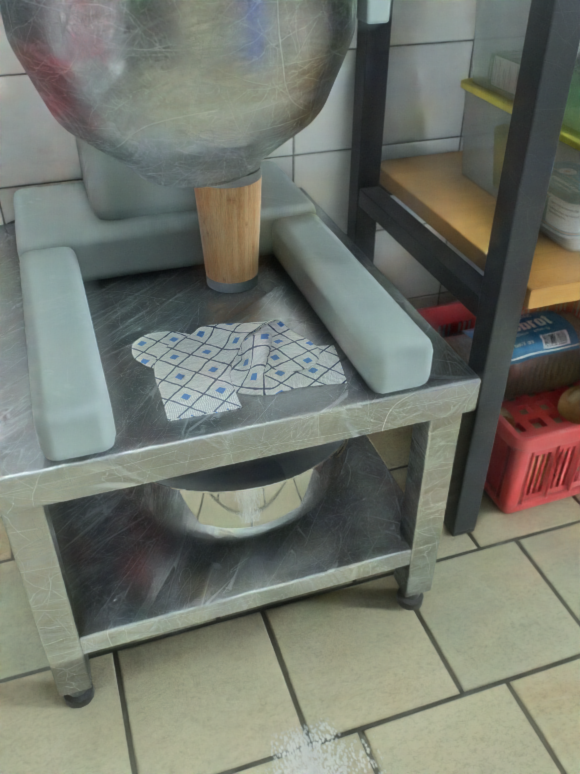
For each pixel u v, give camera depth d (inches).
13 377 31.59
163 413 29.59
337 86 46.71
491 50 48.68
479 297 37.08
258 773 33.64
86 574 36.39
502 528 45.69
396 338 29.72
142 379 31.47
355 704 36.35
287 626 39.97
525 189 32.20
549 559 43.73
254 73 22.73
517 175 32.00
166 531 38.68
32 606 31.15
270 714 35.93
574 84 38.51
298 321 35.32
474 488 43.02
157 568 36.70
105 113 23.70
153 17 21.13
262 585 35.86
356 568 37.01
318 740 34.95
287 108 24.70
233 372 31.73
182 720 35.68
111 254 37.68
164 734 35.12
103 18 21.32
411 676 37.57
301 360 32.32
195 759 34.16
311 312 36.00
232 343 32.99
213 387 30.77
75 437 26.49
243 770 33.79
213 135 24.17
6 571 42.97
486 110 51.05
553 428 52.82
